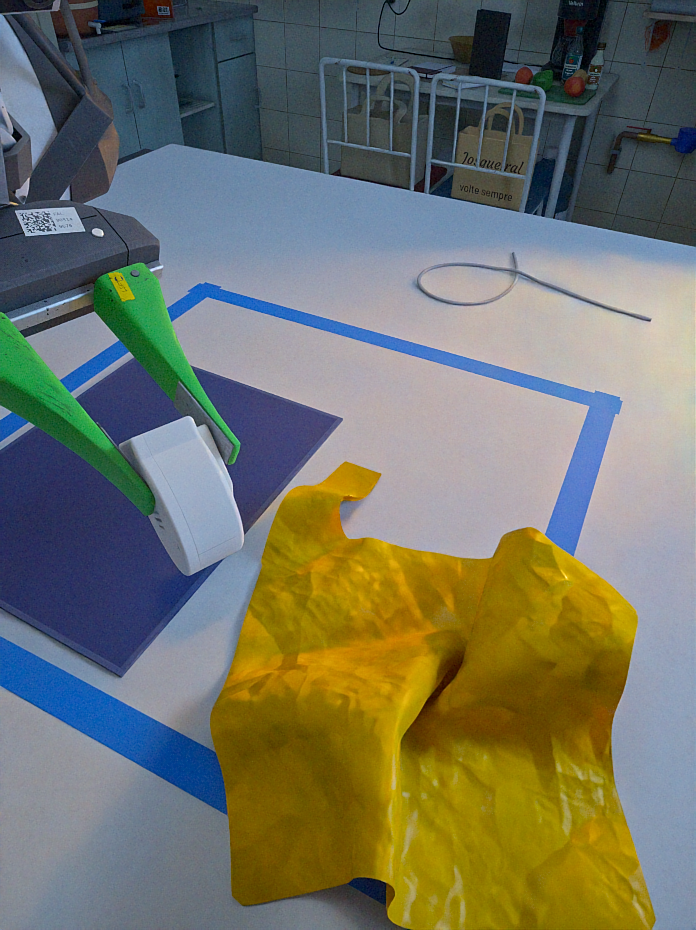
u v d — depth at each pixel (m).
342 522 0.554
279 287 0.874
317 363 0.737
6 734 0.409
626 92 2.652
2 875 0.351
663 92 2.596
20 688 0.432
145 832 0.369
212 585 0.500
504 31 2.335
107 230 0.326
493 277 0.916
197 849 0.363
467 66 2.641
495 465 0.615
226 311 0.821
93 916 0.338
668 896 0.353
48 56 0.387
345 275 0.907
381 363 0.741
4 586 0.489
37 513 0.546
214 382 0.697
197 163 1.250
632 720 0.428
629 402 0.698
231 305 0.833
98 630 0.463
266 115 3.435
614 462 0.623
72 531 0.533
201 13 2.854
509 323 0.819
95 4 2.336
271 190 1.151
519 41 2.711
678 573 0.522
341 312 0.828
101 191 0.467
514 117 2.898
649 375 0.739
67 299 0.315
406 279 0.903
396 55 2.773
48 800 0.380
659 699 0.440
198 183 1.167
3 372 0.275
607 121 2.745
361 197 1.138
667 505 0.581
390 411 0.673
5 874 0.351
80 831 0.368
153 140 2.814
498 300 0.864
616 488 0.596
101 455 0.278
